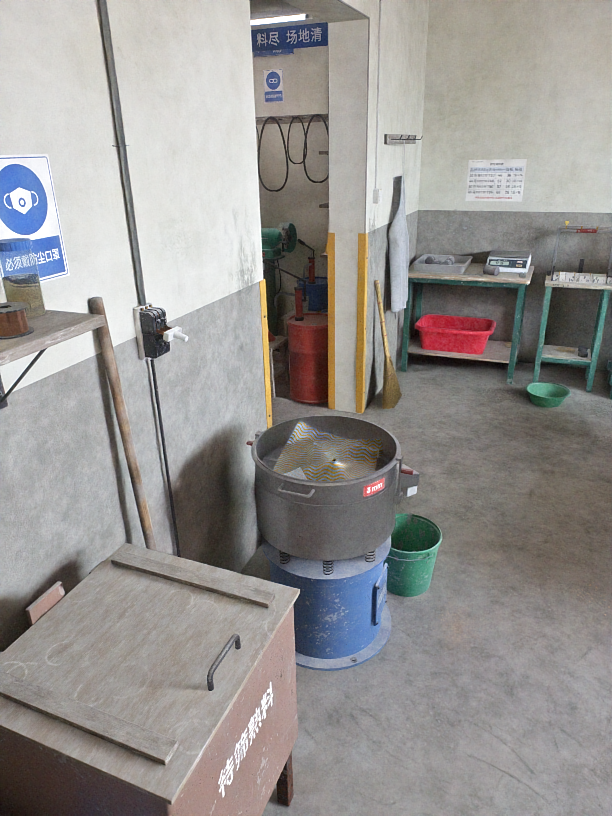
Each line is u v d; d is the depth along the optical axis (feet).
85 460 5.152
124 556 4.907
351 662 6.864
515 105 13.969
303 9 9.449
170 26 5.408
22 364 4.382
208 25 5.945
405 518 8.265
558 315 15.388
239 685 3.756
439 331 14.992
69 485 5.012
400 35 12.087
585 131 13.637
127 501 5.785
